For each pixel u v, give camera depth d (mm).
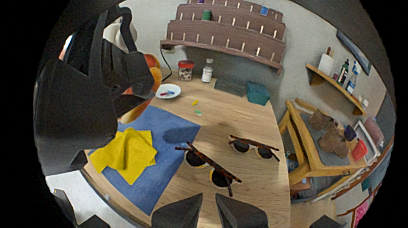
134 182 152
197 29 338
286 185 195
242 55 327
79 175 131
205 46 334
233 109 395
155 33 492
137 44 543
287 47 411
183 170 202
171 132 269
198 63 563
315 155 261
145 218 107
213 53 518
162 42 345
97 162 137
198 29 337
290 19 325
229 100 437
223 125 325
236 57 506
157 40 517
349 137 314
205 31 338
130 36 77
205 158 207
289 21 333
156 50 555
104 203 126
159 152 220
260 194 180
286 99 563
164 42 345
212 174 204
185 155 222
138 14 417
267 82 540
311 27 304
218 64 546
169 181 177
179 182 181
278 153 271
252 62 502
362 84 285
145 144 211
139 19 439
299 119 413
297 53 410
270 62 317
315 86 466
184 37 343
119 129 232
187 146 247
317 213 499
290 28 352
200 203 92
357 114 368
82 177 135
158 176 178
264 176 215
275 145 293
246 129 327
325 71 332
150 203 132
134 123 262
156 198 144
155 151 213
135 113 128
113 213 119
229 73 562
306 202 654
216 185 185
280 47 312
